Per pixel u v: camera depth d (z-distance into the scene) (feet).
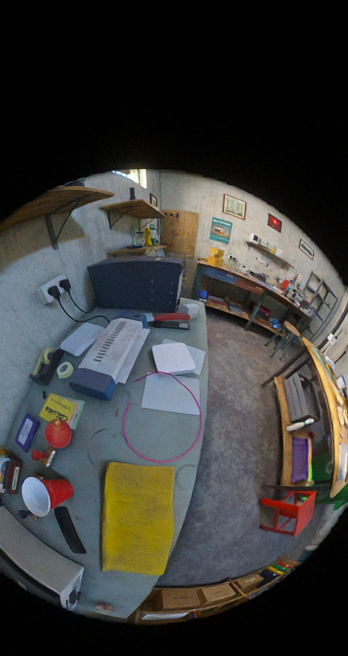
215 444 3.160
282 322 4.812
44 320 1.191
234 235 2.255
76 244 0.940
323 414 3.007
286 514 1.573
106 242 1.397
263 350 4.762
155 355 1.244
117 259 1.261
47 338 1.345
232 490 2.564
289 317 4.372
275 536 1.407
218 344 4.778
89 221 0.758
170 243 3.763
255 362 4.399
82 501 0.765
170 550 0.576
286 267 2.076
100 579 0.379
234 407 3.592
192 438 0.976
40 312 1.084
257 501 2.276
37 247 0.517
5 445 0.917
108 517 0.664
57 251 0.784
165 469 0.873
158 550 0.575
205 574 1.297
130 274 1.267
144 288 1.428
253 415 3.443
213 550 1.771
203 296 5.354
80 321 1.613
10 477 0.687
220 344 4.782
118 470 0.868
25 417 1.020
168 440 0.978
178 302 1.412
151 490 0.809
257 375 4.111
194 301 1.942
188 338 1.463
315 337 3.886
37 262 0.664
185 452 0.932
